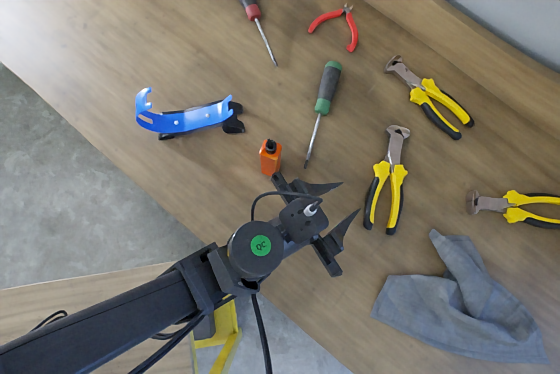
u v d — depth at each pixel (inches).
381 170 24.94
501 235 24.72
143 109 21.62
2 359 9.85
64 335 11.12
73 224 60.12
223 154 25.90
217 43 27.78
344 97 26.86
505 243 24.60
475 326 22.20
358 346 23.19
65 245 59.37
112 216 60.44
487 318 23.47
